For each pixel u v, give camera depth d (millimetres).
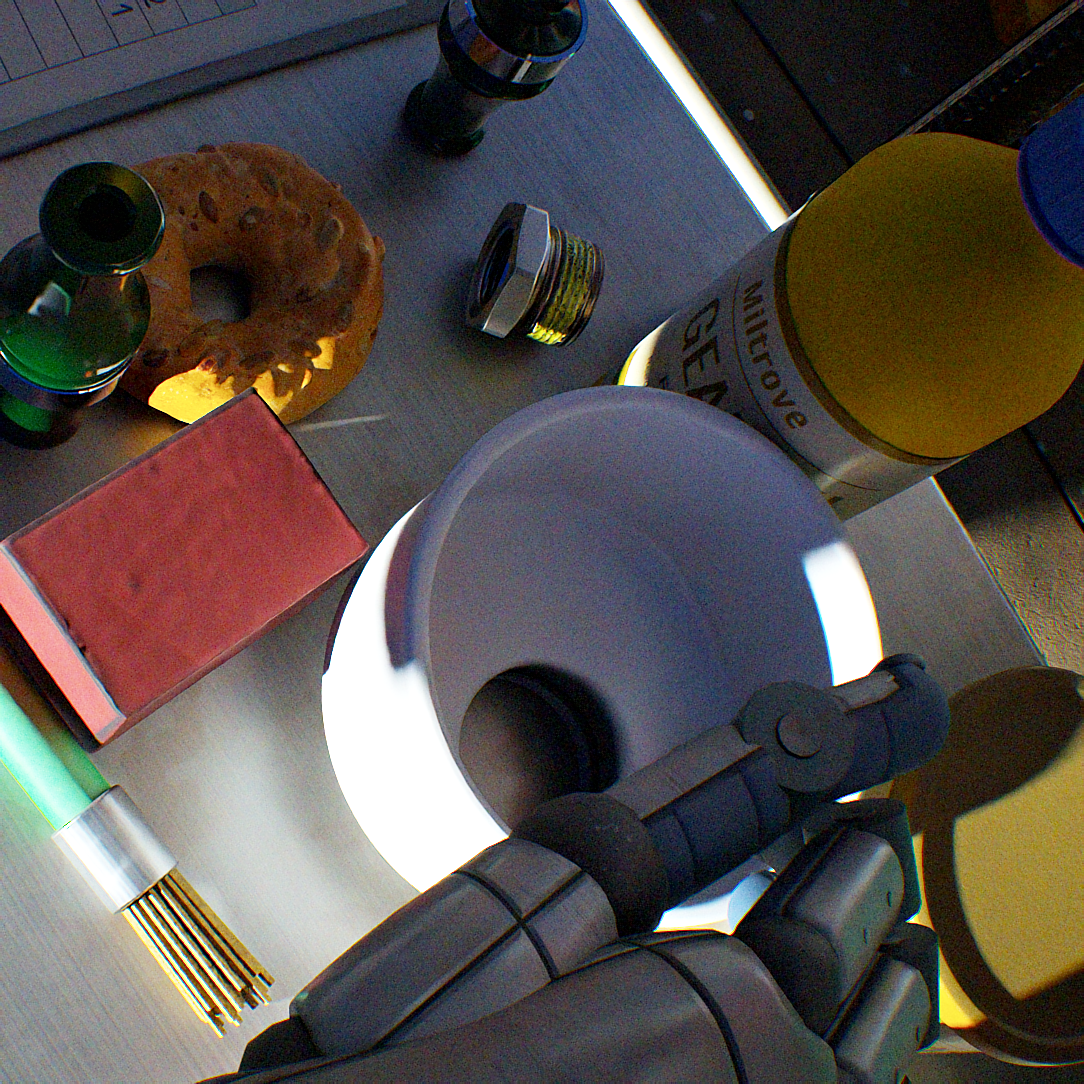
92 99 464
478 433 474
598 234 508
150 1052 395
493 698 451
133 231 337
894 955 225
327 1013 180
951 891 374
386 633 355
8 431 426
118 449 440
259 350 434
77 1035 391
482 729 447
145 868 387
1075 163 295
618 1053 172
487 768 444
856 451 368
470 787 330
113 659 370
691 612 436
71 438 437
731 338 386
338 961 189
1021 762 391
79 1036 391
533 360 487
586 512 434
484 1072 169
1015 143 1828
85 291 348
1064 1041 371
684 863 201
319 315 441
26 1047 386
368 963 184
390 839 378
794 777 209
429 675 335
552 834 199
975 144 339
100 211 348
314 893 420
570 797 205
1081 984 378
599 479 416
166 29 478
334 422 461
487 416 476
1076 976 378
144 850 389
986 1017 365
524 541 429
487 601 420
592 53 530
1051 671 401
